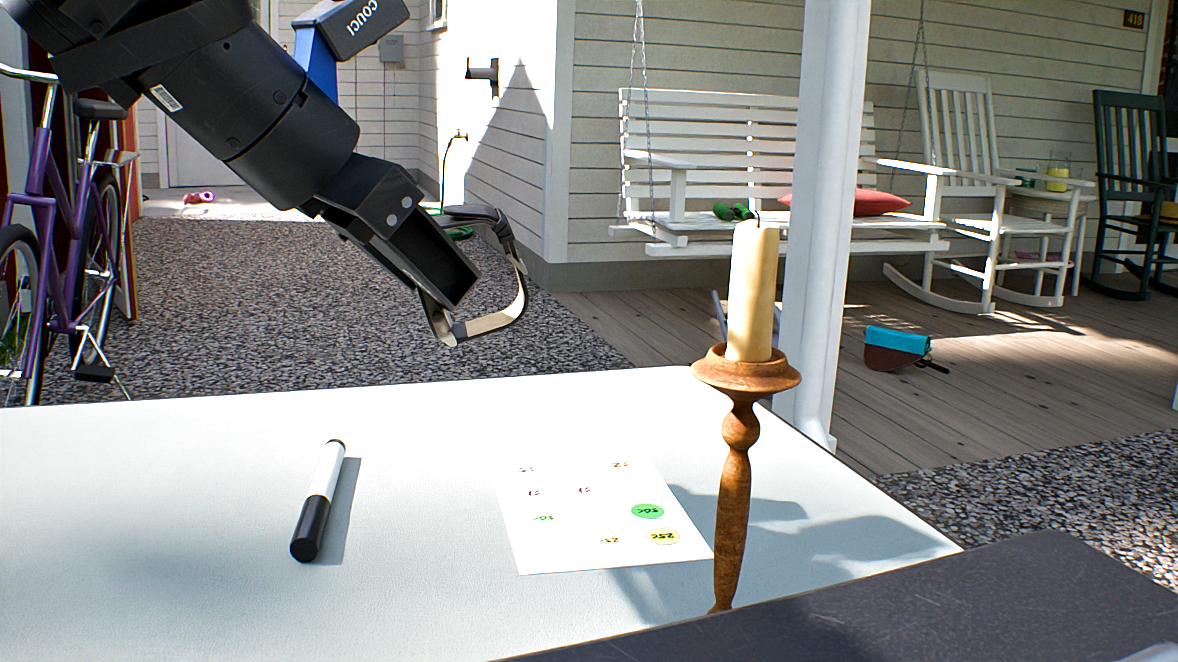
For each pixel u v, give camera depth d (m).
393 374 2.901
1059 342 3.608
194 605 0.390
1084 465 2.349
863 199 3.557
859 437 2.518
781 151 3.918
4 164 3.219
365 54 7.686
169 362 2.912
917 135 4.534
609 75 3.928
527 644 0.379
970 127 4.282
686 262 4.284
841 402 2.803
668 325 3.630
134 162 5.625
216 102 0.364
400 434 0.601
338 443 0.550
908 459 2.372
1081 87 4.823
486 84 5.186
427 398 0.672
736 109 3.840
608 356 3.189
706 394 0.705
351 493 0.512
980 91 4.314
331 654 0.364
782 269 4.468
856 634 0.226
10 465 0.515
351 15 0.393
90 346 3.039
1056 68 4.729
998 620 0.232
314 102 0.393
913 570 0.258
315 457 0.558
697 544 0.470
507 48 4.658
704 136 4.151
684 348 3.322
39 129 1.827
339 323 3.468
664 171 3.740
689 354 3.250
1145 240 5.316
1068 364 3.297
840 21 1.820
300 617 0.388
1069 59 4.745
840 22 1.821
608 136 4.001
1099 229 4.631
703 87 4.085
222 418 0.612
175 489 0.502
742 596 0.423
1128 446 2.489
